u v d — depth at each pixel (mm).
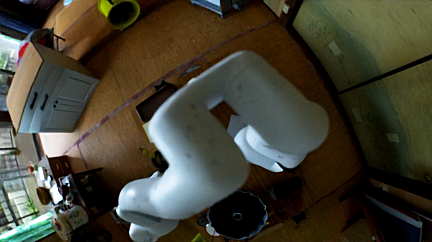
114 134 1639
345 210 1369
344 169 1381
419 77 463
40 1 1550
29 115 1022
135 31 1625
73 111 1566
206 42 1532
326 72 1369
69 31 1779
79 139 1704
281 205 778
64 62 1260
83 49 1720
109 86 1652
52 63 1005
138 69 1611
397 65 600
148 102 850
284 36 1448
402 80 591
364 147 1266
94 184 1512
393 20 459
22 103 927
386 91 758
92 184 1516
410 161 717
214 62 816
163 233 347
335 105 1394
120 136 1630
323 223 1398
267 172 787
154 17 1601
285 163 393
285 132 195
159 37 1589
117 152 1635
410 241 559
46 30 1400
